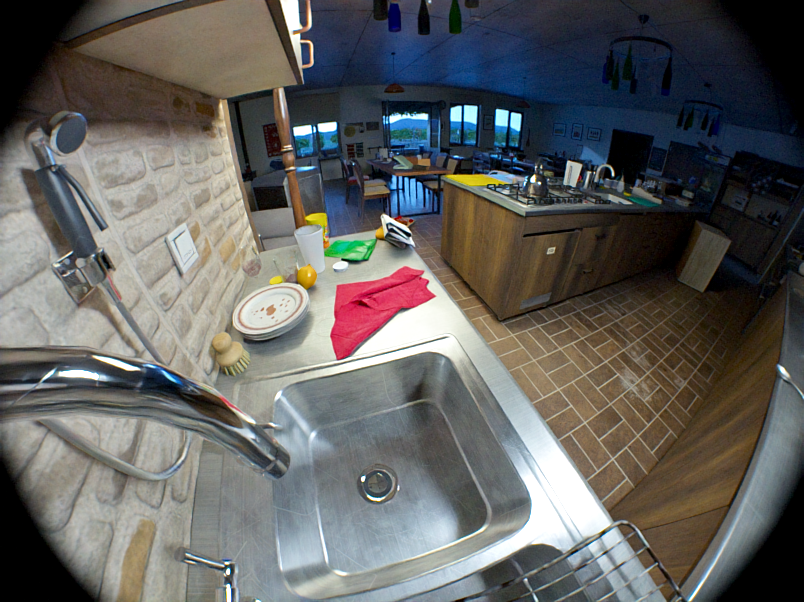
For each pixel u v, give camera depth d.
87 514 0.098
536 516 0.249
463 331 0.568
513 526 0.267
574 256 1.658
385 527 0.366
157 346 0.298
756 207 2.416
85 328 0.166
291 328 0.556
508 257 1.542
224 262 0.625
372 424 0.555
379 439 0.523
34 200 0.103
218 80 0.413
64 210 0.116
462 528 0.358
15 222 0.088
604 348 1.579
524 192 1.402
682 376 1.242
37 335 0.105
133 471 0.150
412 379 0.551
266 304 0.624
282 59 0.401
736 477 0.227
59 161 0.127
